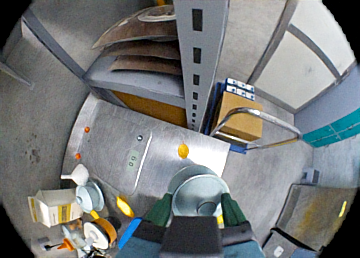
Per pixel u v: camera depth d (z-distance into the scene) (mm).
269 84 919
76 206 211
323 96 405
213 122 935
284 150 935
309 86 516
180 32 70
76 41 186
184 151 283
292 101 867
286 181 809
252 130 644
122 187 254
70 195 213
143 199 259
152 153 296
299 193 542
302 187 539
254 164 969
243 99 718
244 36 630
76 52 211
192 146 289
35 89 115
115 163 276
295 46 352
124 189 252
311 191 375
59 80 197
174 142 298
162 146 298
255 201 834
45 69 127
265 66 751
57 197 154
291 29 257
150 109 474
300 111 872
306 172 739
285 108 1043
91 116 368
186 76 127
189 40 76
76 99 296
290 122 1015
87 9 132
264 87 1005
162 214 94
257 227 700
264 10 295
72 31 146
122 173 266
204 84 128
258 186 884
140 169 266
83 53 241
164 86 202
